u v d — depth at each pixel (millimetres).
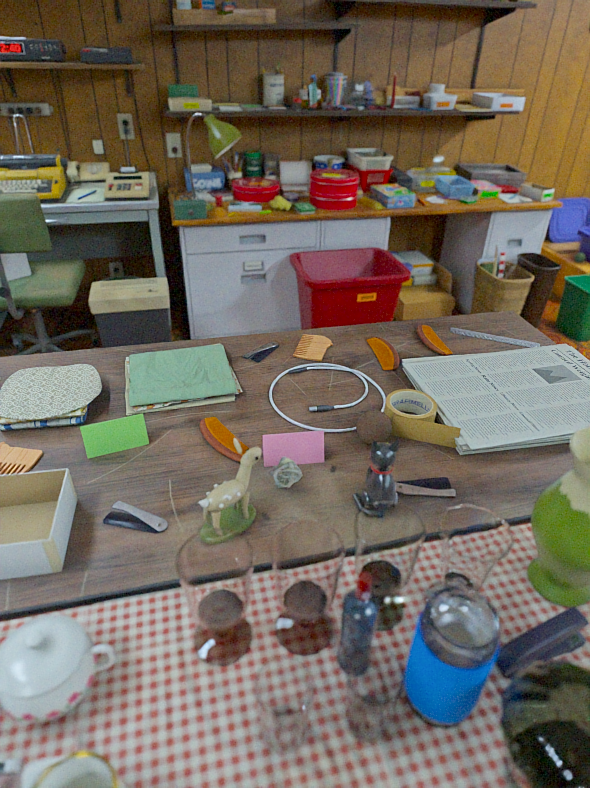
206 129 2781
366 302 2463
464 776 534
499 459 939
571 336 2919
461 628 543
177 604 687
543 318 3134
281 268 2674
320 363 1189
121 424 926
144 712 577
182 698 590
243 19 2387
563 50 2984
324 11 2615
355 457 935
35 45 2260
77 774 474
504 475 905
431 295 3028
